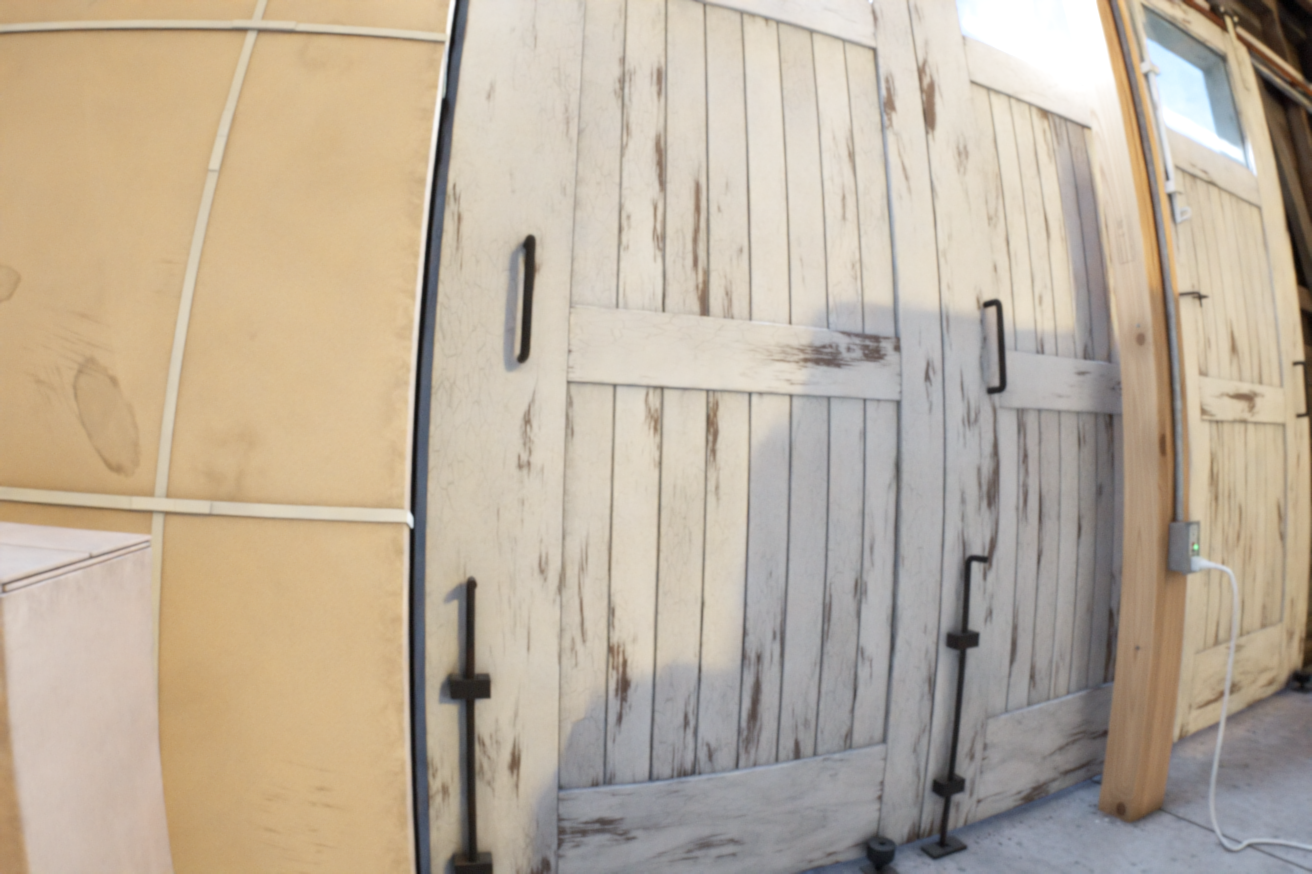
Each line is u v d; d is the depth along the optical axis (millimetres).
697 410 1095
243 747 580
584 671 1006
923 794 1147
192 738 567
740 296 1135
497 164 1031
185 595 602
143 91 715
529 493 1000
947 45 1333
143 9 740
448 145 1083
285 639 620
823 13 1243
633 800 995
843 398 1173
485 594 968
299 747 595
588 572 1023
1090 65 1318
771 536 1112
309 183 746
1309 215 2124
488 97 1037
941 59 1321
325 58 793
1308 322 2033
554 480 1011
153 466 624
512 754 953
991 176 1338
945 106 1306
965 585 1178
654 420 1075
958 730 1145
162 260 676
